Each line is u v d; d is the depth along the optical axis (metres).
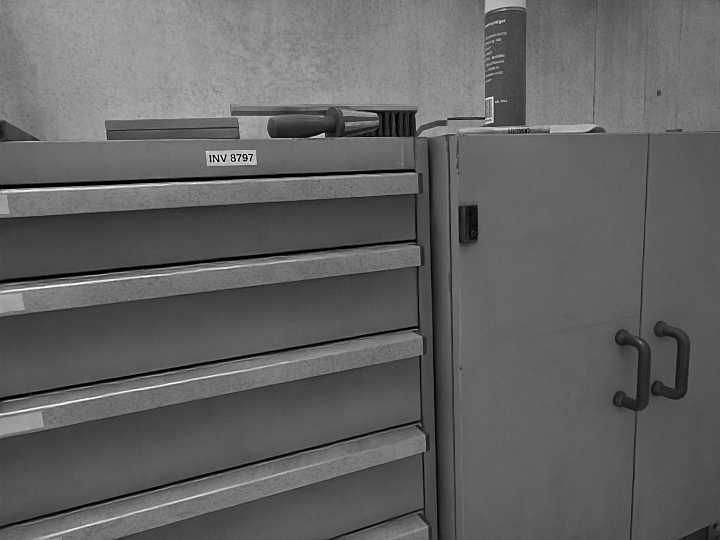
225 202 0.606
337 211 0.699
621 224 0.841
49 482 0.603
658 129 1.337
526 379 0.805
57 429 0.599
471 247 0.730
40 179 0.558
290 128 0.689
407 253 0.713
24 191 0.526
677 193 0.884
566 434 0.857
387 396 0.771
